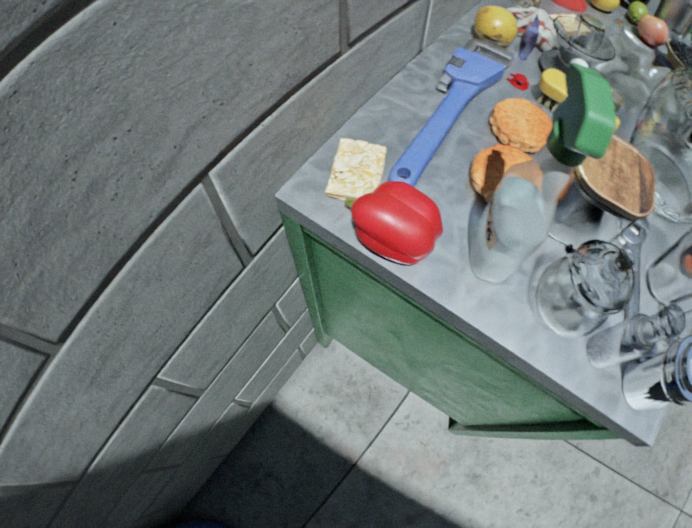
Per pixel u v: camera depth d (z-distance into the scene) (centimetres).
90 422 36.3
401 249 38.9
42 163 18.0
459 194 46.8
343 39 38.1
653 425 35.5
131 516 64.8
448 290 42.3
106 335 32.5
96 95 18.9
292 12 28.8
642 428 35.5
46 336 25.0
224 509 105.7
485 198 45.4
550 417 53.5
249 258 51.3
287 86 35.4
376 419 118.5
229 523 103.9
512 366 43.9
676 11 58.0
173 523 102.4
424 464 112.8
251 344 71.7
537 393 49.0
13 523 27.6
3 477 24.4
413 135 50.2
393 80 54.2
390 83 53.9
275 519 105.2
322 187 46.9
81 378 31.6
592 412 38.4
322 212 45.7
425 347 63.6
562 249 44.3
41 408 27.5
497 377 53.8
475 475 110.9
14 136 15.3
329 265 60.2
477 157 46.6
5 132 14.6
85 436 36.5
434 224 38.9
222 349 60.3
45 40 13.8
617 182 35.3
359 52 42.3
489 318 41.1
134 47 19.1
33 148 16.9
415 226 37.8
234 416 91.3
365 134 50.1
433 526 104.5
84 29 15.3
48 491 33.2
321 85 40.4
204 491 107.8
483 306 41.6
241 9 24.2
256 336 71.6
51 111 16.7
